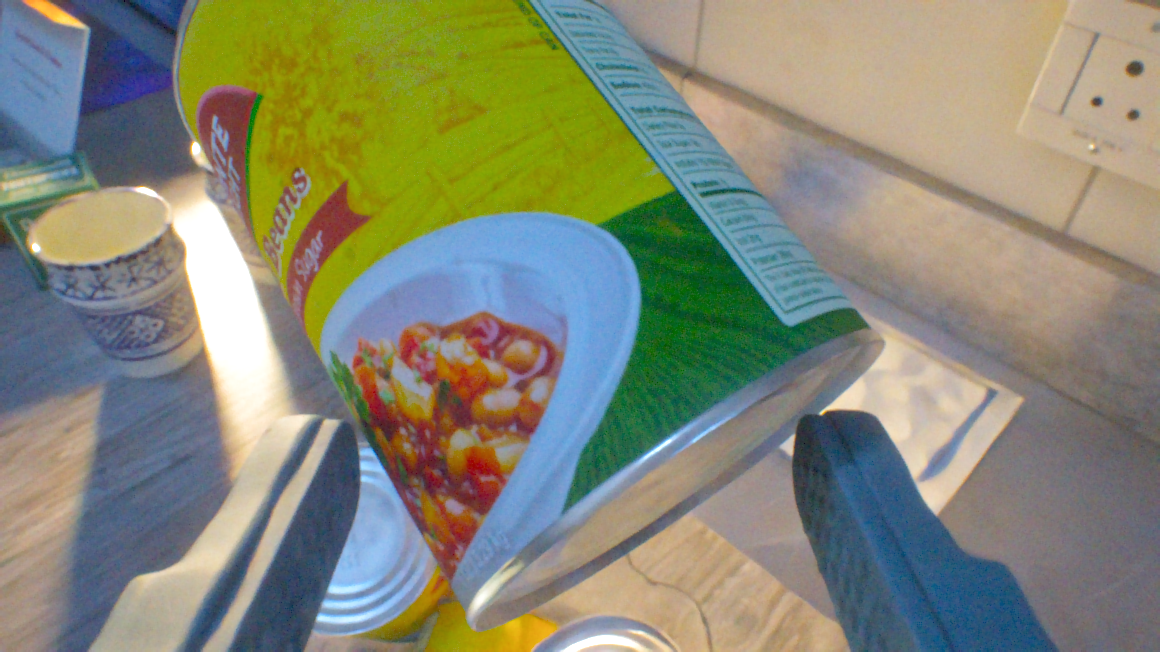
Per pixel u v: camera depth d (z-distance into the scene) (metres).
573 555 0.135
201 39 0.129
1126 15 0.414
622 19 0.695
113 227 0.527
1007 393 0.553
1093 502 0.501
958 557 0.092
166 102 0.797
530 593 0.147
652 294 0.102
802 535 0.475
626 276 0.102
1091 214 0.508
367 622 0.325
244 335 0.571
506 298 0.103
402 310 0.109
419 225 0.108
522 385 0.101
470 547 0.107
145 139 0.748
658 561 0.458
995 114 0.519
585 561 0.153
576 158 0.109
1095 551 0.476
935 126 0.550
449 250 0.106
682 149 0.117
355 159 0.113
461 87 0.112
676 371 0.098
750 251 0.110
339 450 0.117
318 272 0.118
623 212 0.106
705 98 0.655
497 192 0.107
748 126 0.639
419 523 0.118
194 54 0.131
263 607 0.089
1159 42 0.409
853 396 0.544
